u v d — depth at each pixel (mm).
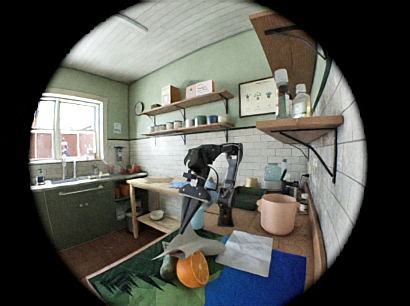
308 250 485
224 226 715
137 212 2222
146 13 1236
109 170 2568
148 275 410
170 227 1861
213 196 1563
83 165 2293
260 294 332
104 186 2076
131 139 2921
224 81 1744
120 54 1897
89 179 2013
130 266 443
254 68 1532
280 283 359
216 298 333
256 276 398
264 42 511
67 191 1672
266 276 389
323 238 441
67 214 1660
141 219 2087
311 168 994
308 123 349
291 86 898
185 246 370
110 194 2144
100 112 2544
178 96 2087
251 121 1602
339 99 320
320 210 565
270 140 1502
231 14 1291
